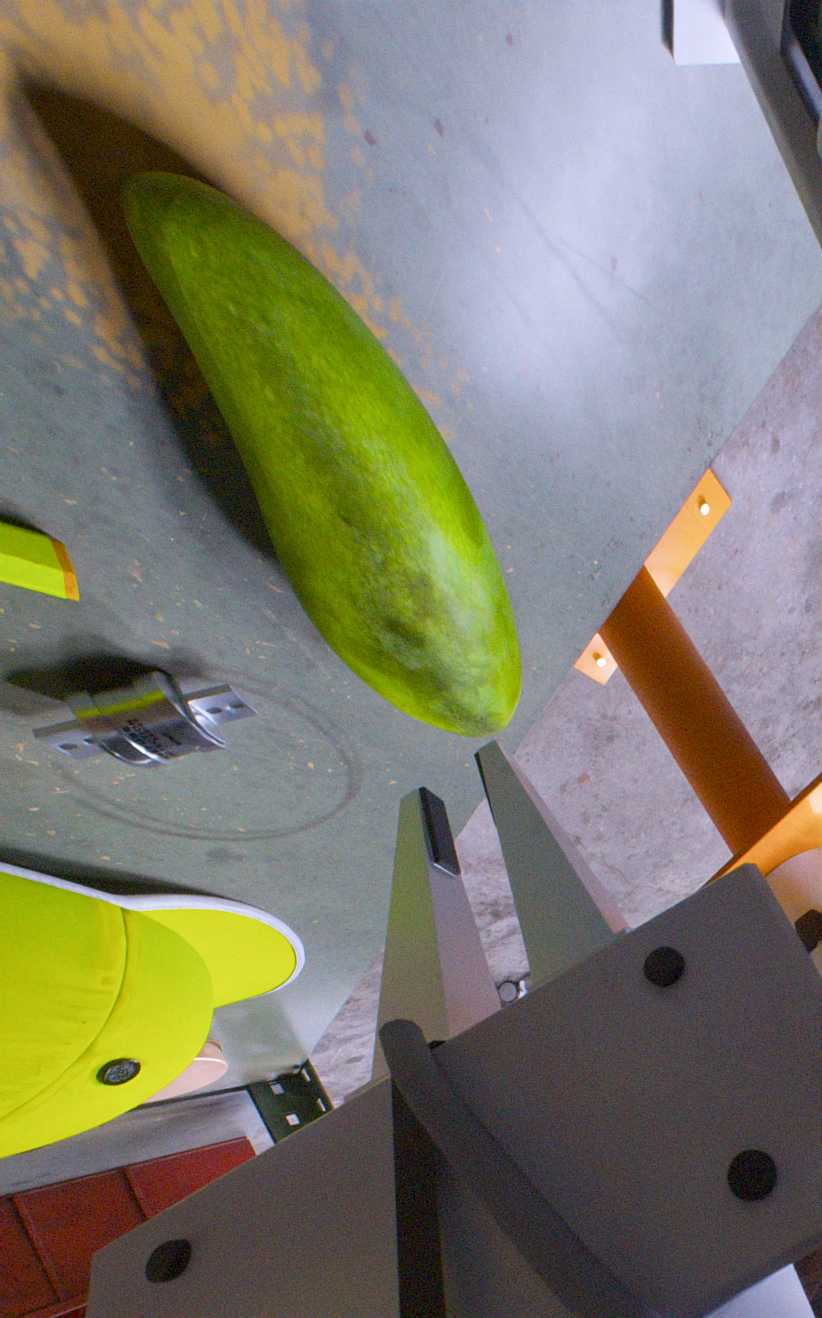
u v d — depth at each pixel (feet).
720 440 0.764
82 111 0.371
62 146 0.377
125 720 0.625
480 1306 0.199
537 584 0.802
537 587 0.806
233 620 0.651
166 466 0.523
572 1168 0.209
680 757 2.622
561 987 0.241
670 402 0.694
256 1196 0.243
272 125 0.410
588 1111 0.216
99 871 0.826
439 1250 0.199
